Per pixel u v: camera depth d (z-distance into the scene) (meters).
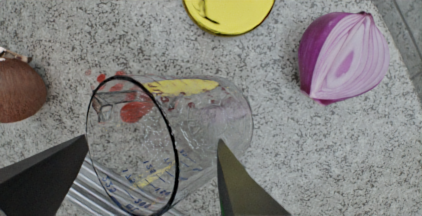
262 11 0.205
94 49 0.238
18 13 0.235
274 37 0.220
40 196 0.095
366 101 0.227
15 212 0.082
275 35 0.220
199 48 0.229
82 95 0.253
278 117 0.239
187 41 0.228
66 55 0.243
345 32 0.169
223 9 0.208
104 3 0.226
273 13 0.215
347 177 0.250
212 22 0.212
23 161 0.094
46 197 0.098
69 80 0.250
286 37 0.219
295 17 0.214
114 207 0.278
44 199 0.097
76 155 0.118
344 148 0.241
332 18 0.164
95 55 0.240
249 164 0.255
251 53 0.226
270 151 0.250
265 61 0.227
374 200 0.254
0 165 0.292
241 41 0.224
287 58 0.224
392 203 0.254
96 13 0.229
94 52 0.239
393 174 0.244
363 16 0.173
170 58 0.234
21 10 0.234
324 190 0.256
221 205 0.094
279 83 0.231
